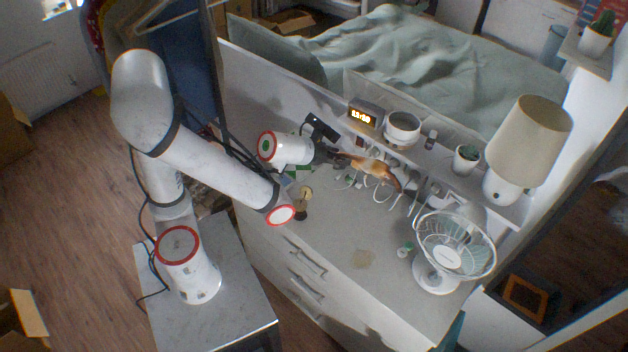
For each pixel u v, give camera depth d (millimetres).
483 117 1705
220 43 1548
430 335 861
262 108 1610
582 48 847
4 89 2222
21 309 1339
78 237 1858
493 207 869
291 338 1536
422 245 915
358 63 1857
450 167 967
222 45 1545
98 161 2308
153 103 524
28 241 1808
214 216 1111
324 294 1223
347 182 1239
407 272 994
